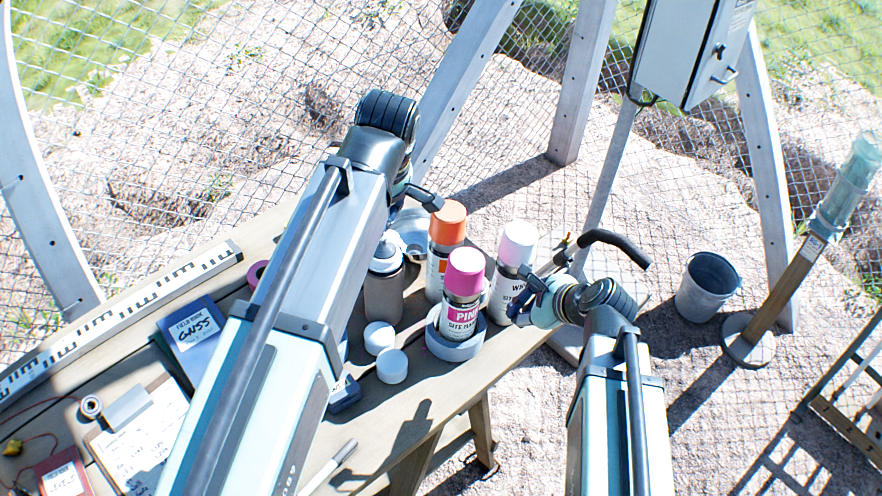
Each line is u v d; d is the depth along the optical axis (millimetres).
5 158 882
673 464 1778
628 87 1528
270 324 428
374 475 920
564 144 2663
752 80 1830
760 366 2051
